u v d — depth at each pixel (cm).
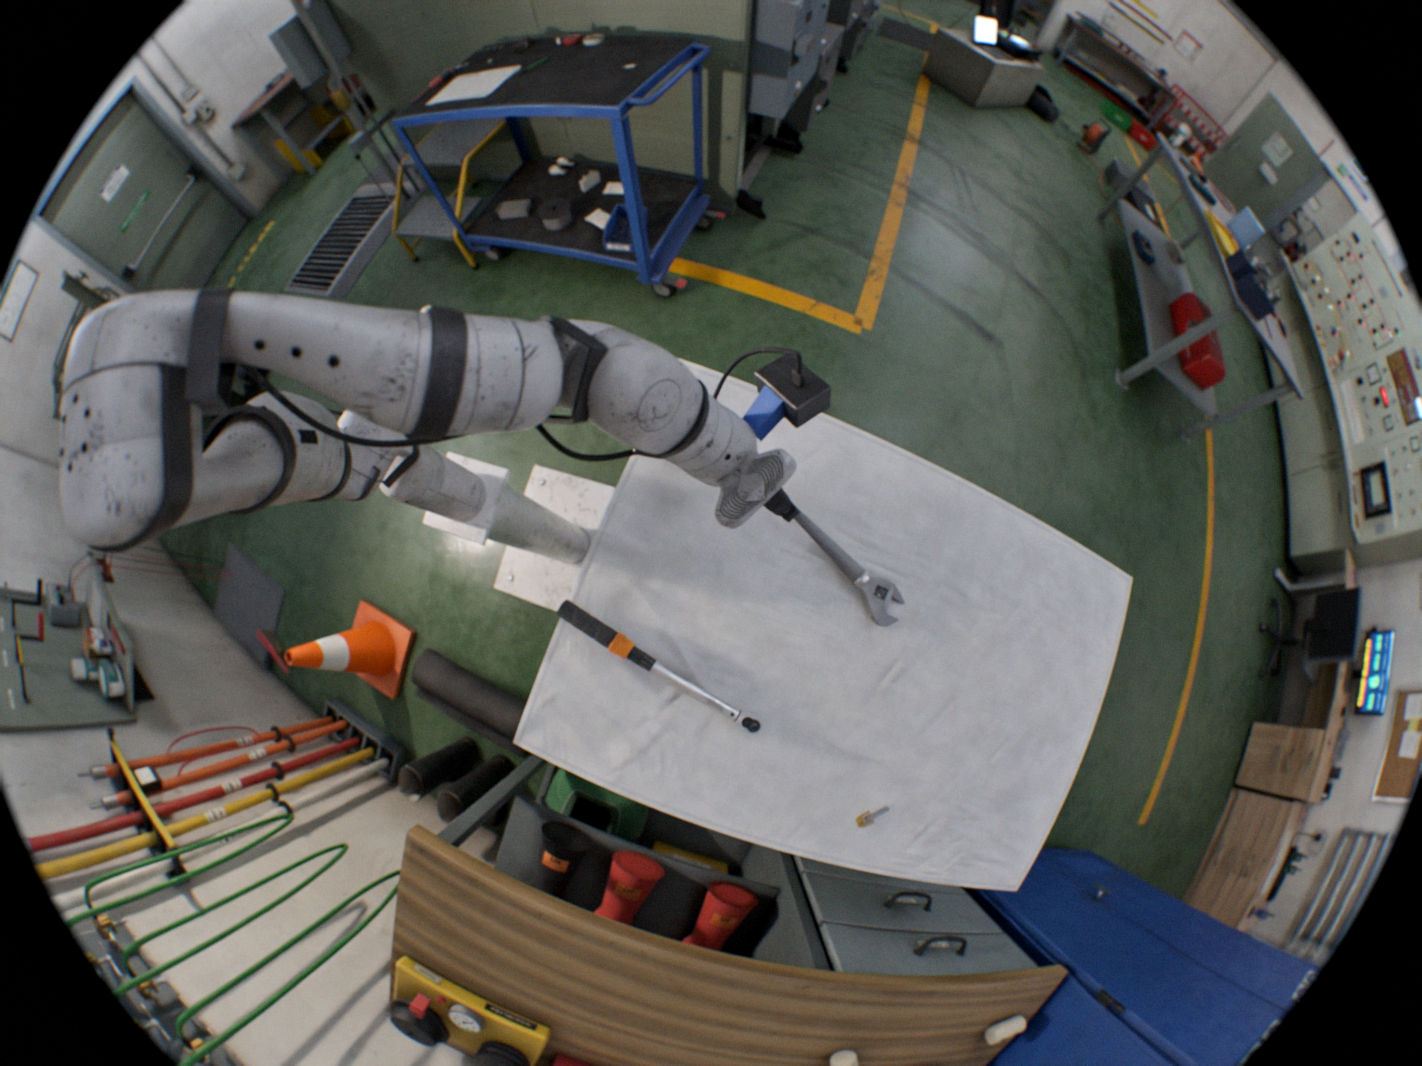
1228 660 137.3
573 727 58.0
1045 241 167.7
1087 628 59.7
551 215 131.7
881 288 159.4
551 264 160.7
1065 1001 38.8
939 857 54.9
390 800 116.9
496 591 143.1
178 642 99.1
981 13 127.1
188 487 11.0
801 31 78.6
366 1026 34.2
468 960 45.7
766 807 56.6
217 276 172.2
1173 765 130.8
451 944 46.0
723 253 161.0
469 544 145.2
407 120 77.9
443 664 130.9
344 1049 24.9
